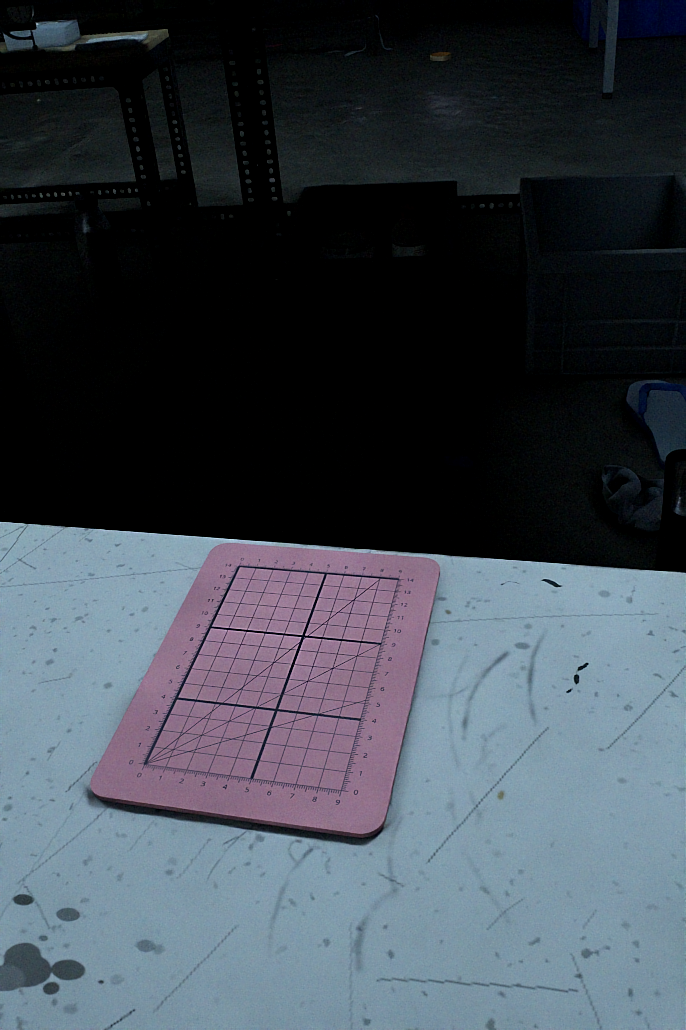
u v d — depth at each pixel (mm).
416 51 3955
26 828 407
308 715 442
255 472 1470
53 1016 340
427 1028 327
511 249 2114
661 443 1420
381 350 1644
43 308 2059
